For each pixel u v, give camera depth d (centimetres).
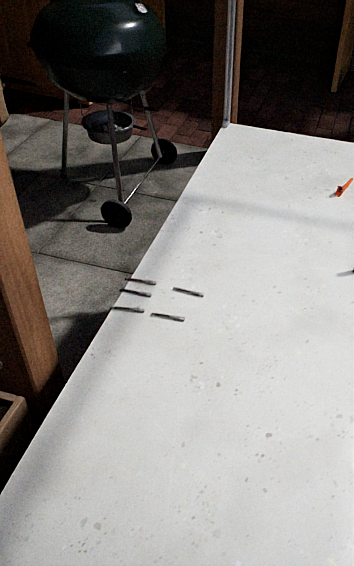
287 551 75.8
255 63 428.6
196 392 95.4
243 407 93.6
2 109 318.0
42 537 75.0
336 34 418.6
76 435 87.7
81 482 81.7
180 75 400.5
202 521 78.3
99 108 349.8
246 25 431.3
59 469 83.0
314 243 130.9
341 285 119.6
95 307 213.1
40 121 330.8
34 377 133.6
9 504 78.3
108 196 273.3
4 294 113.9
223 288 116.5
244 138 170.6
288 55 437.5
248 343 104.8
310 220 138.3
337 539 77.5
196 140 325.2
